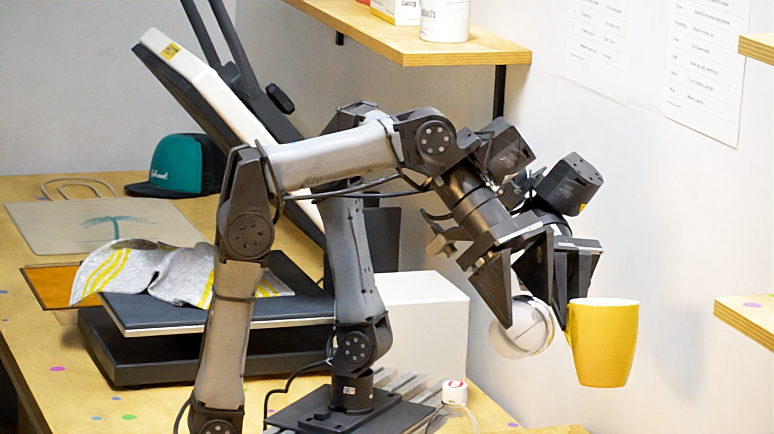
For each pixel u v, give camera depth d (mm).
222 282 2378
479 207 2397
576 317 2463
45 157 4695
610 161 2874
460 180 2406
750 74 2486
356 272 2759
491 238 2361
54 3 4606
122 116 4733
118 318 3221
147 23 4694
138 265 3443
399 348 3151
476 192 2400
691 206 2648
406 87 3666
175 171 4488
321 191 2746
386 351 2806
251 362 3300
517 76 3179
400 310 3134
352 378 2793
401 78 3689
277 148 2373
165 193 4467
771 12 2431
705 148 2604
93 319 3448
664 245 2726
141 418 3131
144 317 3216
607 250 2896
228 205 2348
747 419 2531
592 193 2609
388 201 3788
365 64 3879
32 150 4679
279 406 3212
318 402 2877
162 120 4769
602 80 2884
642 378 2808
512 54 3106
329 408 2820
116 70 4698
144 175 4682
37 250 4011
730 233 2552
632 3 2782
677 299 2697
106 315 3473
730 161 2543
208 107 3127
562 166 2600
